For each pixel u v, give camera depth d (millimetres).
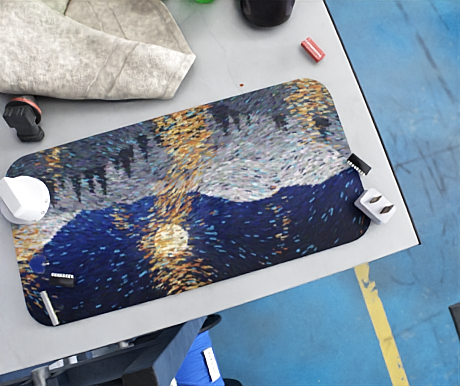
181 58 349
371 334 1167
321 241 334
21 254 334
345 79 365
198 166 348
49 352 320
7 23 333
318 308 1184
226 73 367
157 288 328
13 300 329
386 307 1182
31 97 343
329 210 339
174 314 326
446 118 1296
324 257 334
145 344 401
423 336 1163
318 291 1194
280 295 1193
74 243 335
